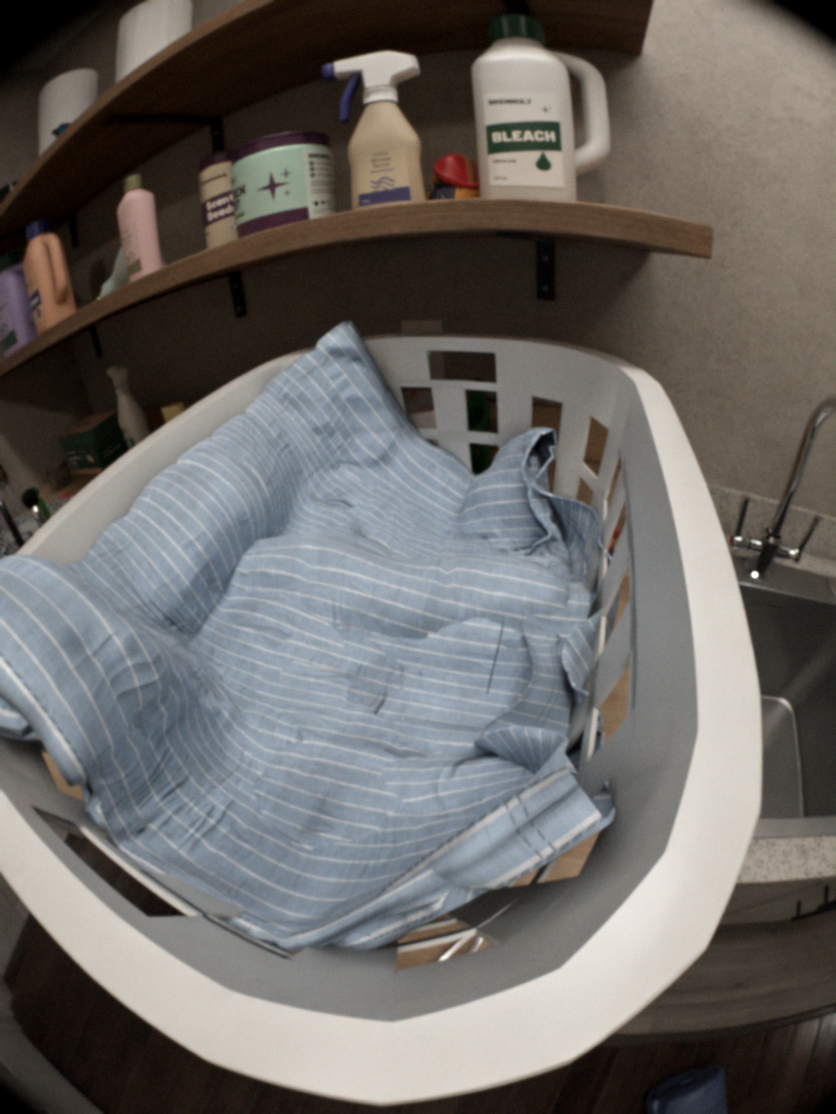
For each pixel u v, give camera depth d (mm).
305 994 64
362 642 287
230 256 309
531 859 103
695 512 167
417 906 112
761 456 595
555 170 269
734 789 84
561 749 129
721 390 556
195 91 261
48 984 547
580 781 189
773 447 574
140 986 50
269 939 125
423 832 188
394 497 437
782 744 640
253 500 311
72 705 119
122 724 142
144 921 70
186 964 58
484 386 420
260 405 362
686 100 247
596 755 182
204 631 276
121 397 756
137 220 355
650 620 167
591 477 383
